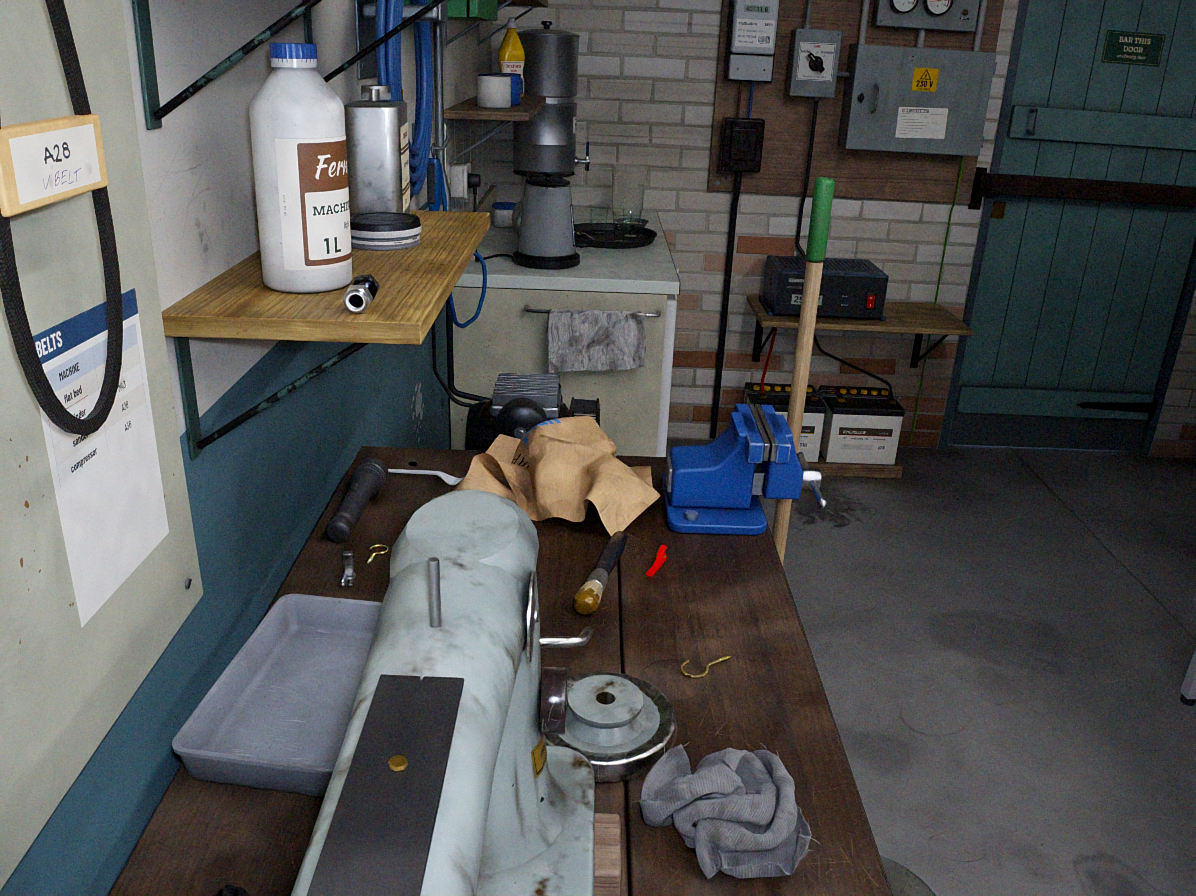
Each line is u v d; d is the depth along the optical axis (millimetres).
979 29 3106
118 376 610
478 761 413
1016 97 3259
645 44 3186
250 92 991
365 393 1582
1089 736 2193
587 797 677
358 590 1069
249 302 836
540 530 1216
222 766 767
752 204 3400
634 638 1004
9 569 561
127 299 699
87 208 636
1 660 554
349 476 1339
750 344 3614
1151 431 3747
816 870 724
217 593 958
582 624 1025
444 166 2154
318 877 330
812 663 974
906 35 3146
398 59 1353
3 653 556
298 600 981
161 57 779
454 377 2512
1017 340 3618
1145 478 3590
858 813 781
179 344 835
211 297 848
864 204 3396
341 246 872
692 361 3640
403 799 367
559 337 2416
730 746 854
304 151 817
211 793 772
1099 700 2320
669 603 1069
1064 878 1799
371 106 1098
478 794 399
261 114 807
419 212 1280
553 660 964
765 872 707
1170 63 3204
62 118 529
